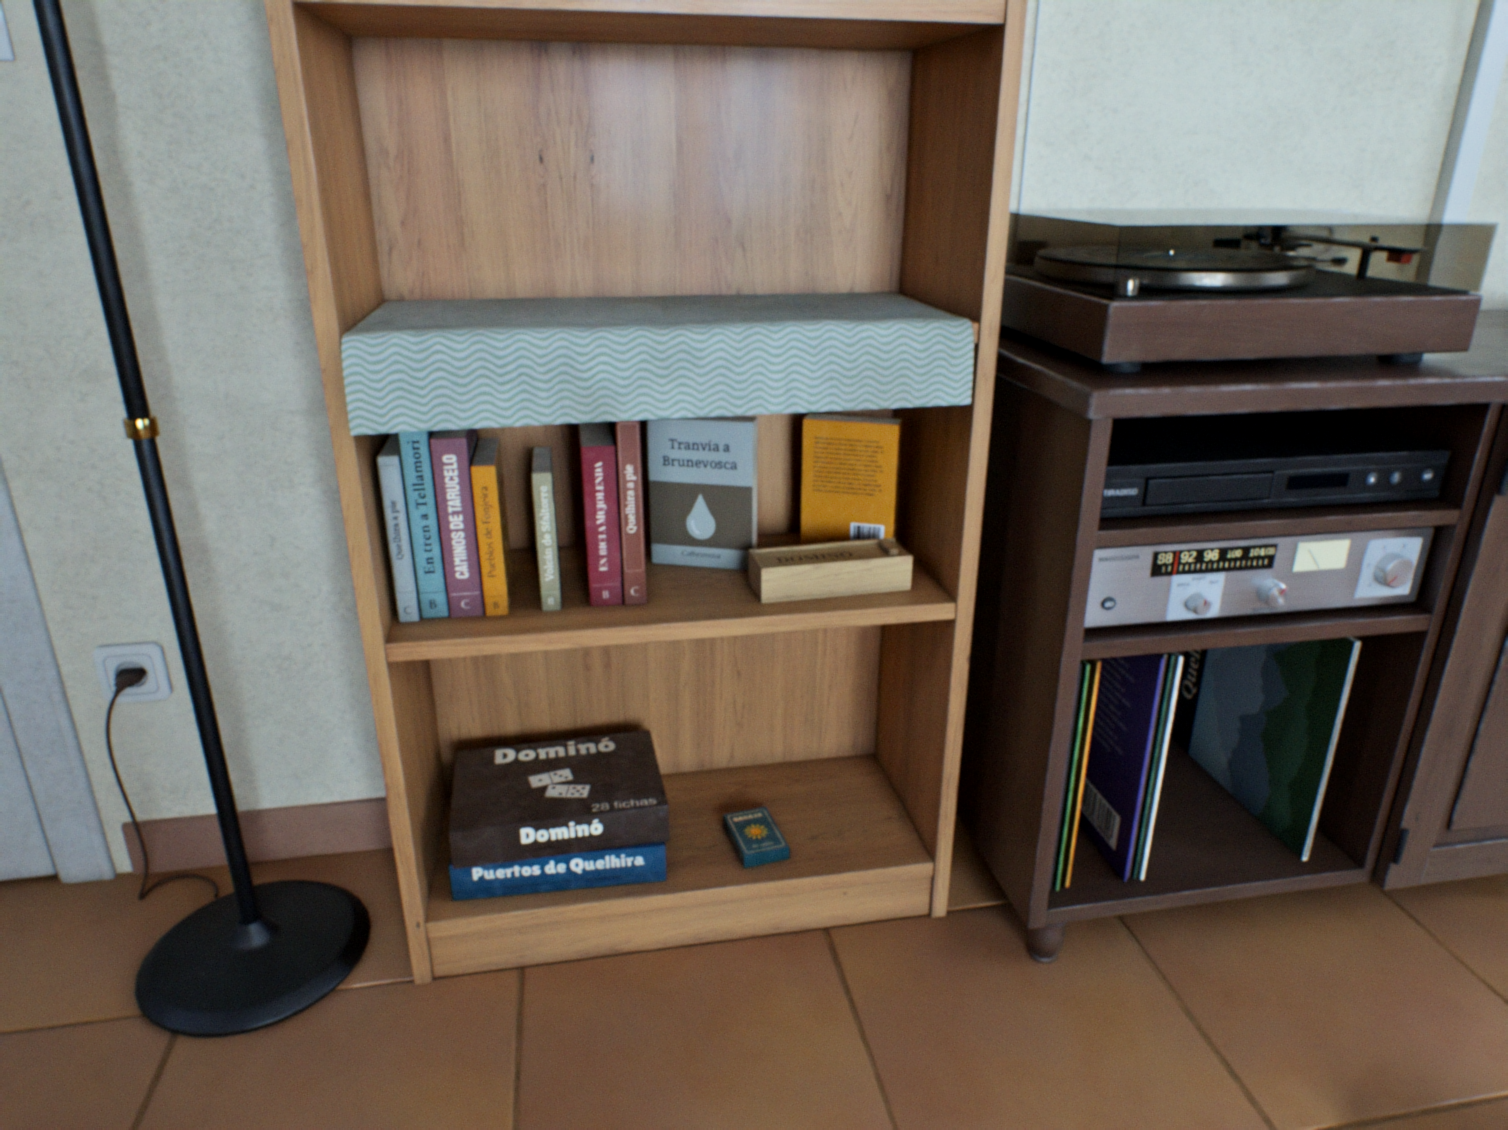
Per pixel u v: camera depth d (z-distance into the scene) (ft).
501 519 3.836
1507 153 4.836
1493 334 4.312
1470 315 3.569
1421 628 3.891
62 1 3.599
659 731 5.045
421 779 4.263
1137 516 3.623
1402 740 4.075
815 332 3.519
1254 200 4.687
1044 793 3.830
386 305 3.958
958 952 4.402
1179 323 3.375
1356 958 4.381
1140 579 3.655
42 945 4.409
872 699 5.209
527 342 3.345
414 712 4.198
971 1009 4.107
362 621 3.600
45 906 4.638
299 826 4.905
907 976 4.271
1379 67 4.569
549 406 3.399
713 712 5.063
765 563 4.049
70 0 3.602
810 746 5.243
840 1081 3.783
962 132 3.676
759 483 4.670
